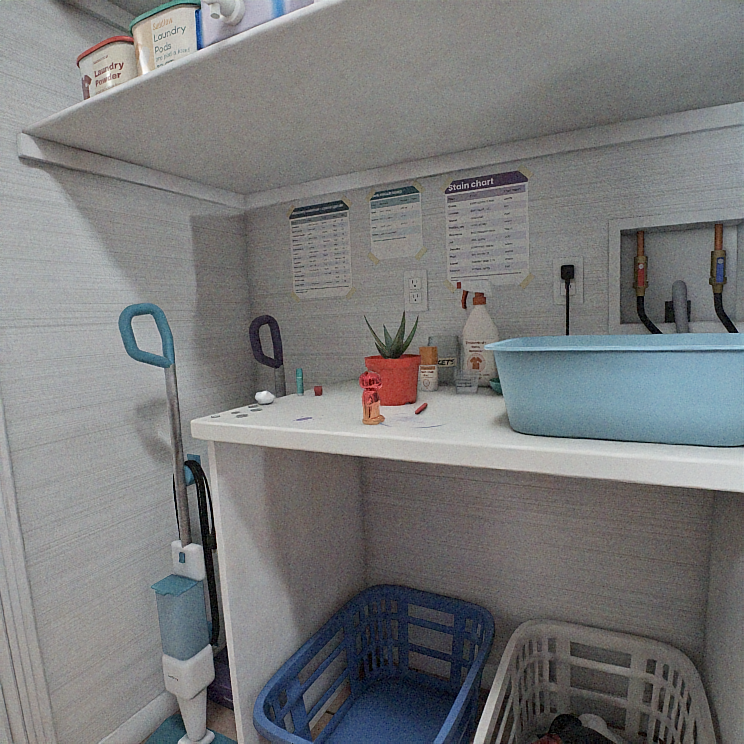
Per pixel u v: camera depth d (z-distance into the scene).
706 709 0.945
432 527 1.425
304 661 1.194
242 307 1.600
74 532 1.106
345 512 1.427
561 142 1.129
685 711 1.040
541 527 1.280
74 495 1.107
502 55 0.775
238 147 1.141
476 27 0.695
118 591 1.207
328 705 1.354
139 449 1.262
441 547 1.420
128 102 0.875
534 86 0.888
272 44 0.717
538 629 1.262
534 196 1.189
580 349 0.623
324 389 1.275
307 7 0.653
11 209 0.977
